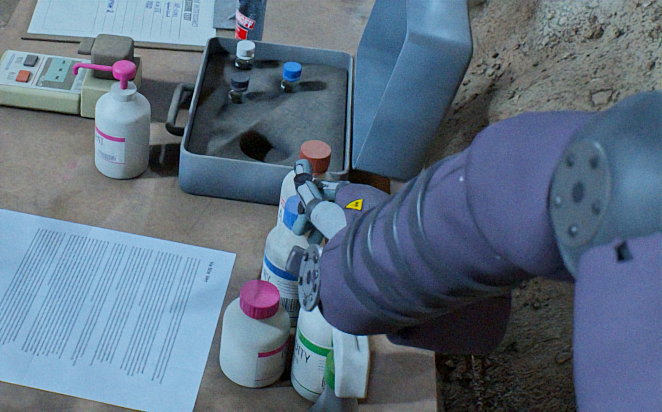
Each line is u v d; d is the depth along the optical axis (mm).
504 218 520
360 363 884
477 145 564
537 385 1932
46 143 1437
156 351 1160
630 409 397
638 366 399
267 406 1112
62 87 1479
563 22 2518
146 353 1157
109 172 1382
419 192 620
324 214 954
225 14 1710
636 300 409
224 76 1520
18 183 1369
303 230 1056
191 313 1207
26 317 1189
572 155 457
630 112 443
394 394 1134
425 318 703
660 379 392
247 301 1092
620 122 442
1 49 1612
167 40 1647
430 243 609
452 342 771
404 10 1498
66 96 1469
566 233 451
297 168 1032
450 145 2424
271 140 1438
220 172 1343
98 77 1471
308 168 1026
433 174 625
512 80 2531
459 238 584
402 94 1251
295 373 1118
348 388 889
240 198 1360
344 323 756
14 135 1447
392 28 1515
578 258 445
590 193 439
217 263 1273
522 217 505
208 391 1123
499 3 2907
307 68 1549
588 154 446
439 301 644
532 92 2346
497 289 609
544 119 533
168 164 1417
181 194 1370
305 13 1747
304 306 780
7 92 1476
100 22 1678
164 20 1693
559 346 1958
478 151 560
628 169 426
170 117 1439
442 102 1250
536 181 493
